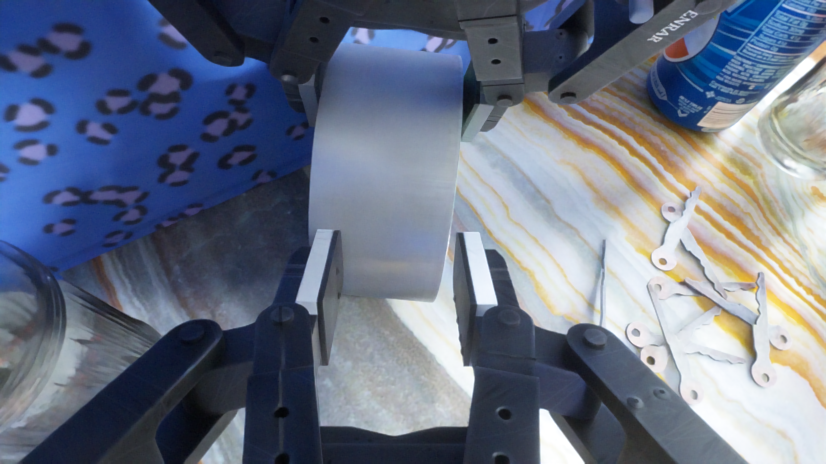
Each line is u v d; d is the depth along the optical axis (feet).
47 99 0.524
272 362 0.321
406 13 0.373
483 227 0.856
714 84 0.855
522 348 0.340
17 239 0.663
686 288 0.829
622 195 0.907
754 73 0.811
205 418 0.357
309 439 0.255
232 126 0.703
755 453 0.726
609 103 1.003
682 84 0.899
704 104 0.895
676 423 0.291
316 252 0.441
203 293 0.768
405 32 0.734
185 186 0.756
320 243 0.454
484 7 0.318
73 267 0.771
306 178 0.872
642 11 0.349
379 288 0.601
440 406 0.722
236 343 0.358
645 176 0.930
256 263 0.796
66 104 0.540
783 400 0.764
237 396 0.356
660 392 0.308
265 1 0.452
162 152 0.673
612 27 0.396
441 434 0.286
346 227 0.531
